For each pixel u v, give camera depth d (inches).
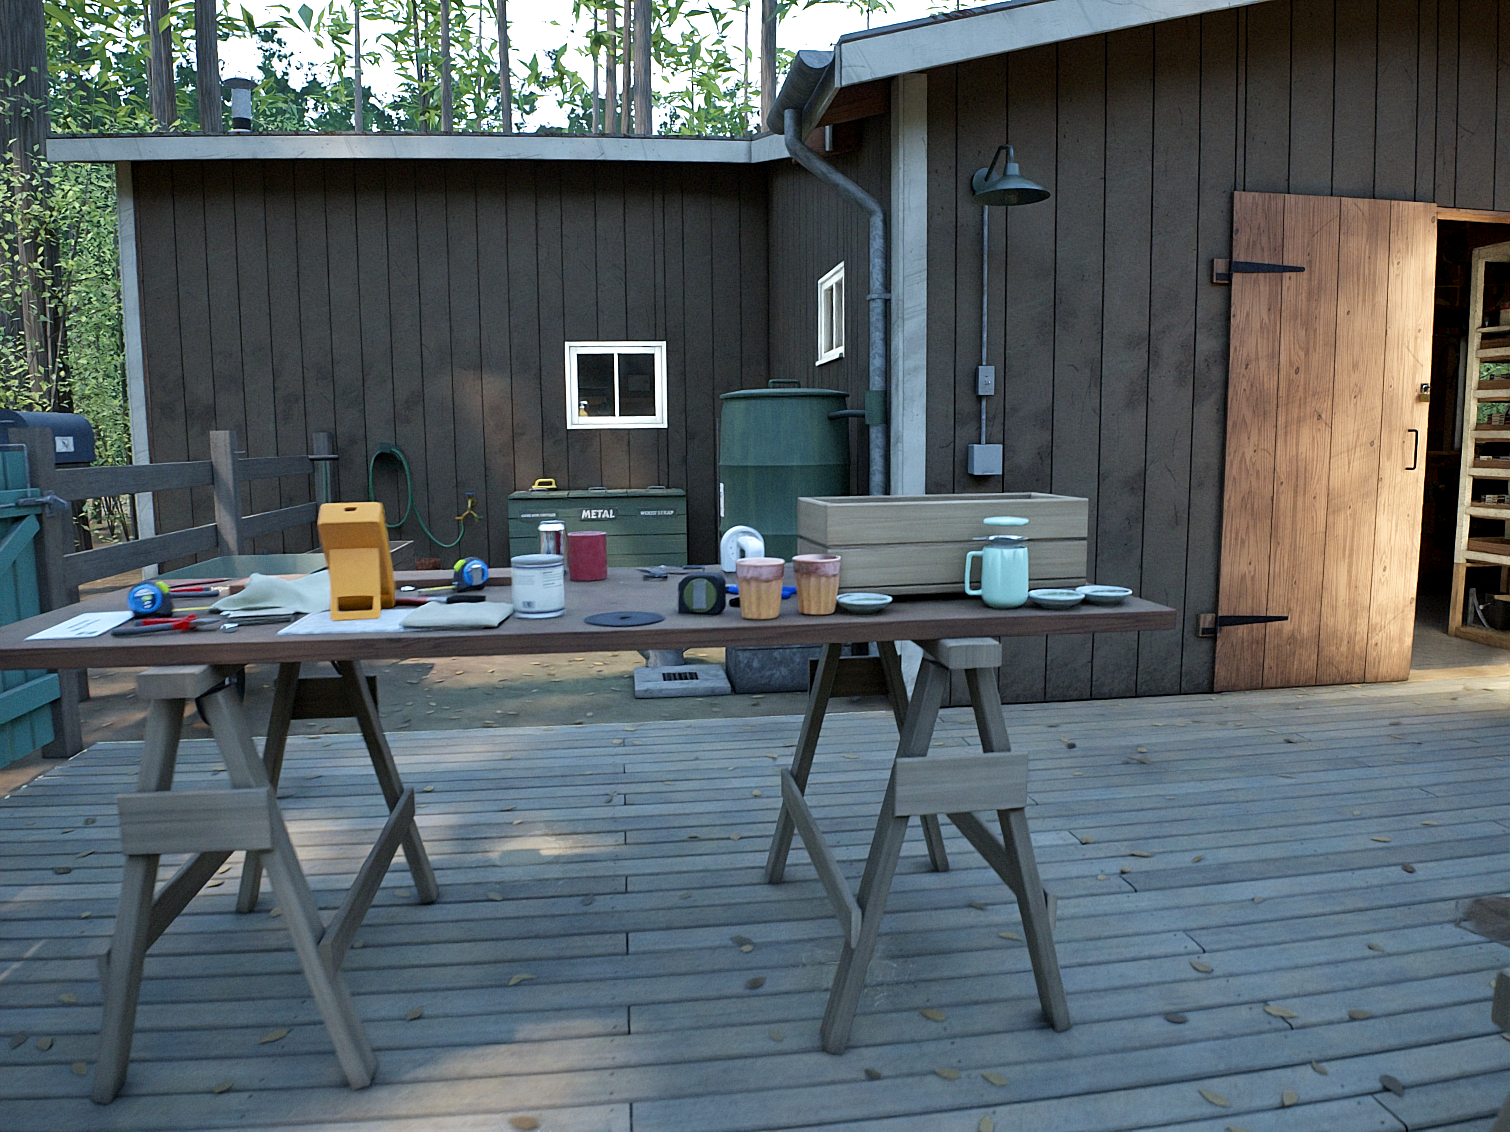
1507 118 152.30
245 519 207.19
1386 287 152.20
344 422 259.07
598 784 120.13
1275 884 89.62
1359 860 94.00
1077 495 150.66
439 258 256.98
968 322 145.17
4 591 118.65
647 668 173.85
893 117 142.17
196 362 252.35
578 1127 58.92
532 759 129.96
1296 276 150.00
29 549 124.31
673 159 249.26
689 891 91.05
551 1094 62.11
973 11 128.06
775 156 213.87
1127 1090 61.39
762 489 156.11
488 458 265.00
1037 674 153.48
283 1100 61.05
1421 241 152.03
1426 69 149.47
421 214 255.01
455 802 114.34
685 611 65.31
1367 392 153.98
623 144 247.25
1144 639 155.09
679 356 268.06
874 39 126.55
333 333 255.91
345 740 137.94
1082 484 150.55
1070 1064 64.28
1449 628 198.06
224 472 190.41
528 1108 60.91
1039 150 143.31
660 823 107.43
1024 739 135.49
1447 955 75.74
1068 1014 67.84
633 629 60.30
